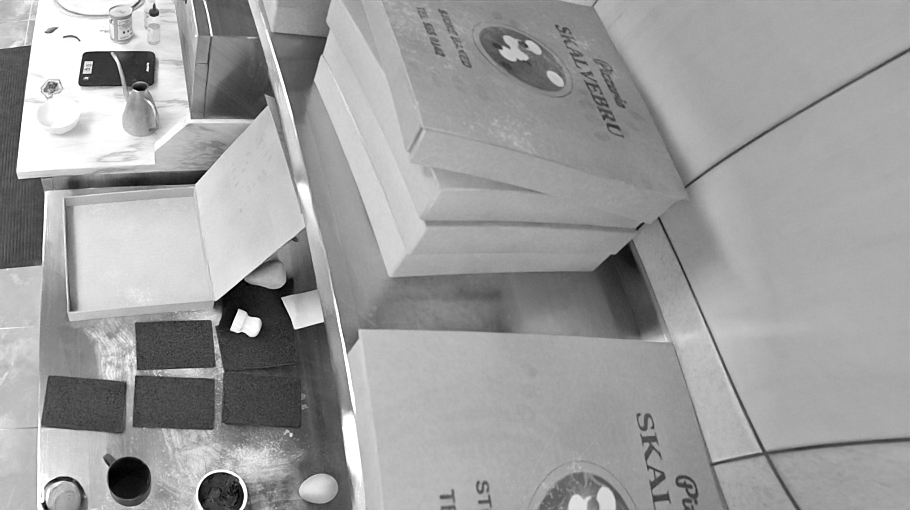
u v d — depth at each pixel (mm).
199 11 1137
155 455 1222
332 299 492
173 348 1296
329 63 533
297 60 597
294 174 987
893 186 313
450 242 440
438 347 429
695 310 418
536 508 386
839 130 329
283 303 1339
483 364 425
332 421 1251
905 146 312
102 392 1259
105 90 1582
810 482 342
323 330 1324
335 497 1195
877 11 326
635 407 415
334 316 490
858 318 321
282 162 1121
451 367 424
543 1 430
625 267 498
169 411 1245
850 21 333
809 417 341
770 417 360
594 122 367
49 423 1234
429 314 486
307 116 564
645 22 432
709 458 406
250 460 1220
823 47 339
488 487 392
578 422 410
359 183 525
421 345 430
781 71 352
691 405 417
